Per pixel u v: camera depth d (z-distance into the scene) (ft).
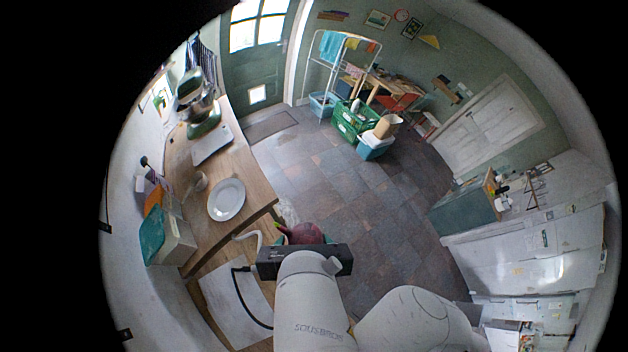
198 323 0.754
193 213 1.035
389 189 5.741
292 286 0.416
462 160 6.978
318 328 0.308
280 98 4.560
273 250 0.638
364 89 5.113
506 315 4.462
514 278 3.747
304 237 0.833
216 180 1.207
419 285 5.363
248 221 1.375
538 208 2.160
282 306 0.364
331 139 5.329
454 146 6.791
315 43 2.166
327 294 0.429
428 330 0.307
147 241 0.346
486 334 6.781
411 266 5.388
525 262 3.129
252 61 1.812
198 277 0.960
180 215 0.907
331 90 5.187
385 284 4.890
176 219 0.746
